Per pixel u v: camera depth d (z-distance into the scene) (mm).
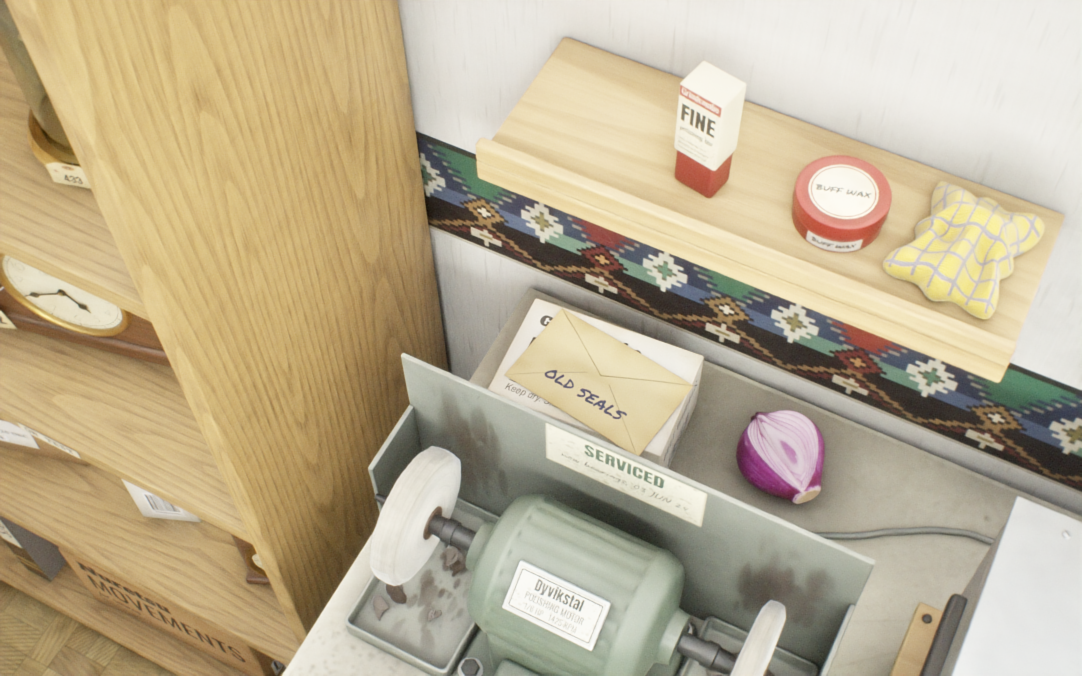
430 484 936
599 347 1105
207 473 1228
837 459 1135
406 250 1206
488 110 1072
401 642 1051
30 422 1260
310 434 1169
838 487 1121
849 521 1104
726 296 1113
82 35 703
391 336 1252
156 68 771
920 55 826
